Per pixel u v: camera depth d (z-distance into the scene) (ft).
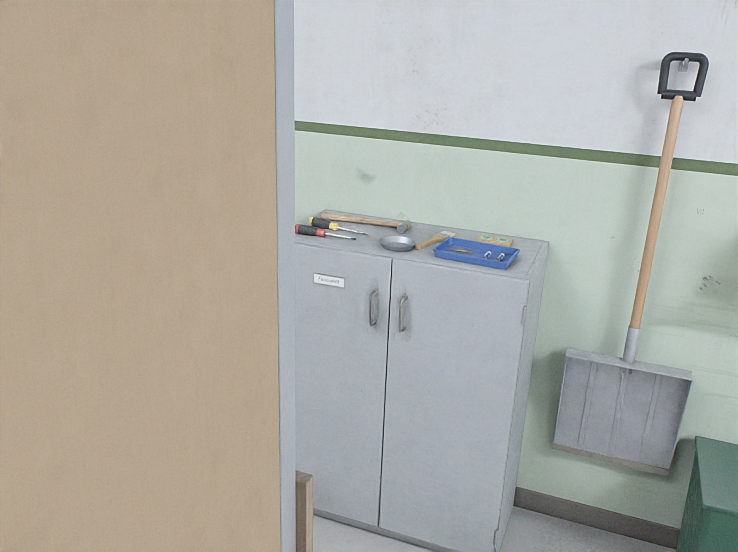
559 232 7.286
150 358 1.839
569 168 7.038
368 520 7.774
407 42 7.220
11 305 1.381
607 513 8.112
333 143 7.890
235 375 2.289
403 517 7.579
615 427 7.592
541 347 7.778
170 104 1.745
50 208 1.434
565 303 7.512
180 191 1.843
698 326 7.082
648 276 6.886
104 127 1.542
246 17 2.005
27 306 1.419
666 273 7.027
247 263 2.243
